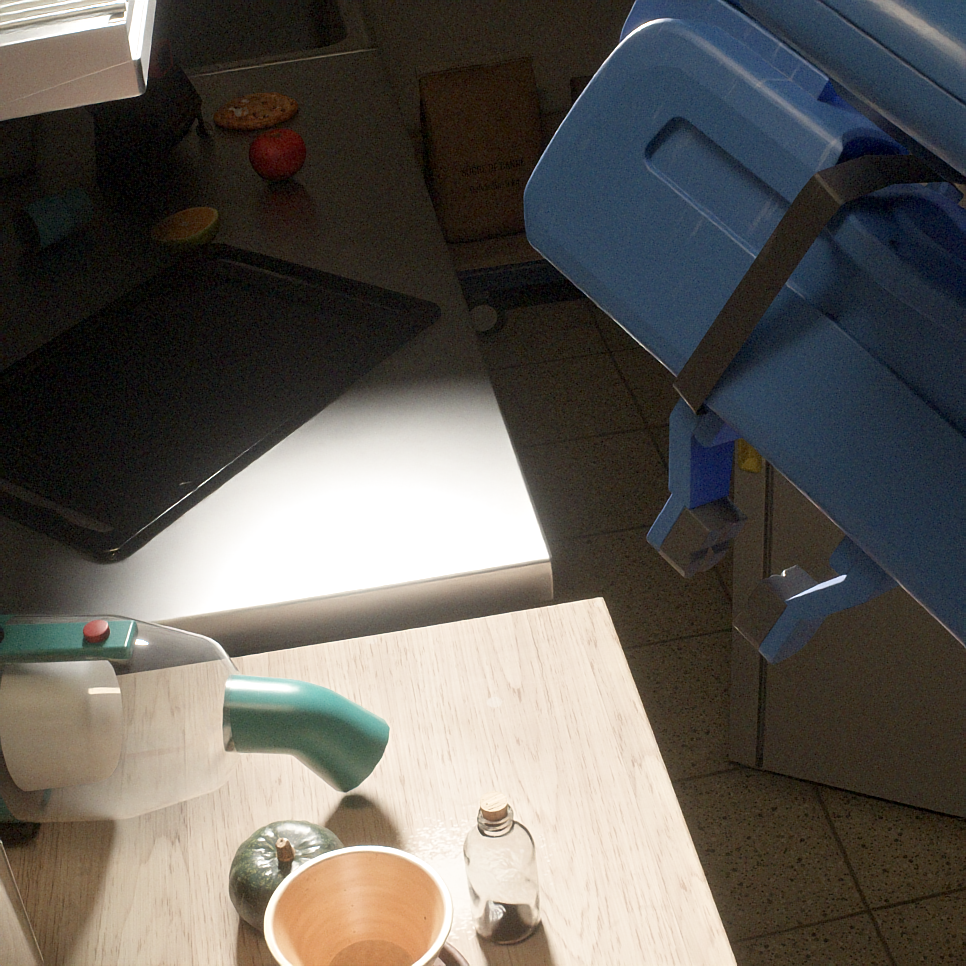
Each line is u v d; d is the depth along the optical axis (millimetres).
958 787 1988
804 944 1884
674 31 356
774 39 353
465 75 3109
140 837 945
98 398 1346
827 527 1863
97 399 1344
